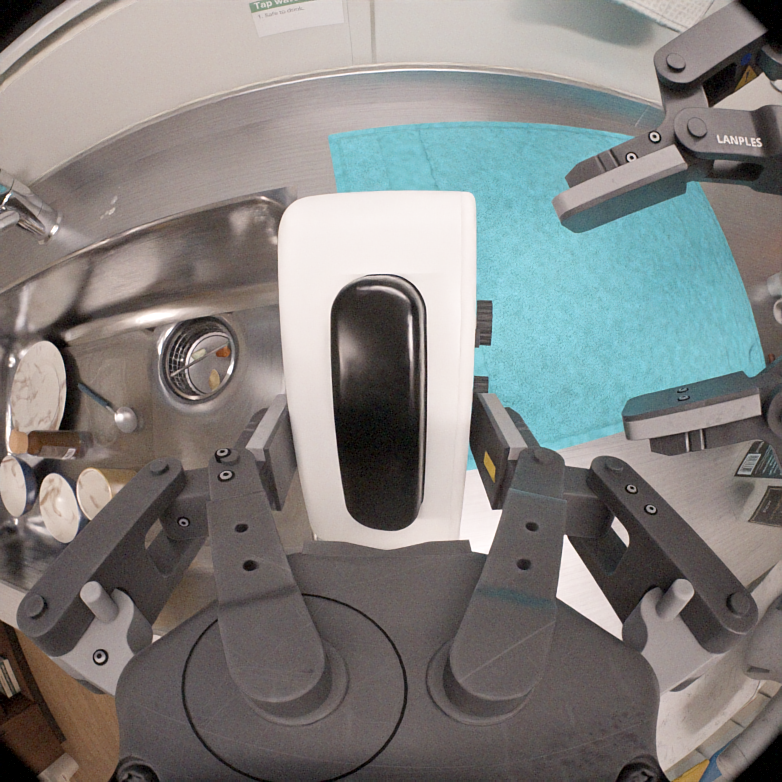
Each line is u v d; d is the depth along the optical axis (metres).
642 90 0.279
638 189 0.063
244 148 0.331
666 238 0.309
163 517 0.077
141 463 0.472
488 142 0.323
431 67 0.289
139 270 0.396
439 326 0.092
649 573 0.055
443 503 0.110
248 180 0.324
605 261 0.304
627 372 0.289
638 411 0.077
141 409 0.484
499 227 0.308
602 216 0.080
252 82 0.286
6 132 0.185
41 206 0.282
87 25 0.130
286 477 0.107
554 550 0.052
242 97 0.294
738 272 0.305
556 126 0.329
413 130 0.326
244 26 0.209
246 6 0.186
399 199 0.088
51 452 0.406
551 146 0.324
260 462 0.092
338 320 0.087
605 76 0.274
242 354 0.495
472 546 0.275
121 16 0.141
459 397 0.096
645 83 0.265
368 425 0.094
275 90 0.295
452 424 0.099
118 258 0.357
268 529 0.057
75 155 0.286
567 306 0.297
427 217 0.085
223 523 0.058
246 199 0.323
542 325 0.295
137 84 0.233
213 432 0.479
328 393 0.103
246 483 0.076
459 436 0.100
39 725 0.717
